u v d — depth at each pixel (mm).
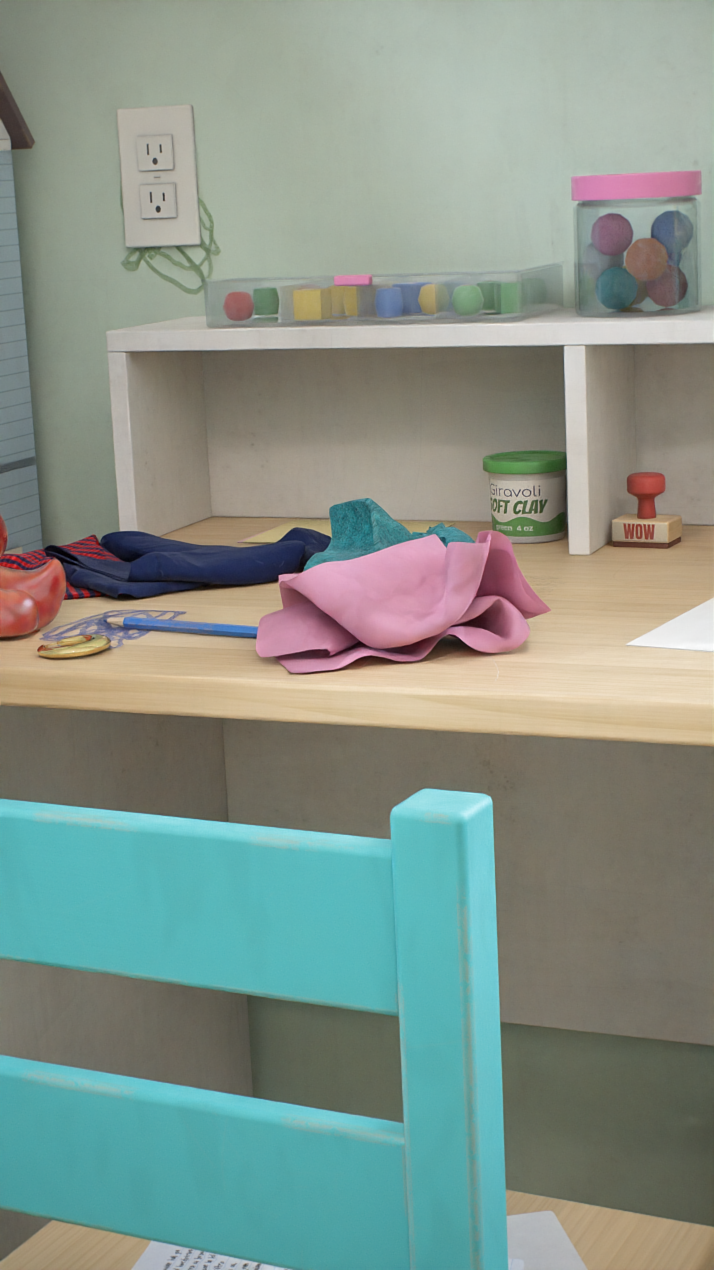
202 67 1734
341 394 1712
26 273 1837
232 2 1712
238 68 1722
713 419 1601
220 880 856
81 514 1868
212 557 1467
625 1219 1182
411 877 806
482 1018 818
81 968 899
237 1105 881
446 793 819
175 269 1782
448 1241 834
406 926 812
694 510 1622
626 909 1702
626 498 1608
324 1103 1904
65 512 1874
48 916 900
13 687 1255
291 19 1696
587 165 1631
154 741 1694
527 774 1710
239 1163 883
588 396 1503
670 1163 1787
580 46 1614
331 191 1715
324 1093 1902
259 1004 1908
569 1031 1796
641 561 1490
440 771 1739
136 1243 1182
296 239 1735
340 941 837
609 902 1707
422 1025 818
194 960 871
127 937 883
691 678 1149
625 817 1686
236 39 1718
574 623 1300
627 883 1697
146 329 1630
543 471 1562
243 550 1476
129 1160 908
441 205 1682
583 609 1340
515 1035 1816
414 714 1159
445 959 807
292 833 845
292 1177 872
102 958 892
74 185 1801
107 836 877
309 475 1738
